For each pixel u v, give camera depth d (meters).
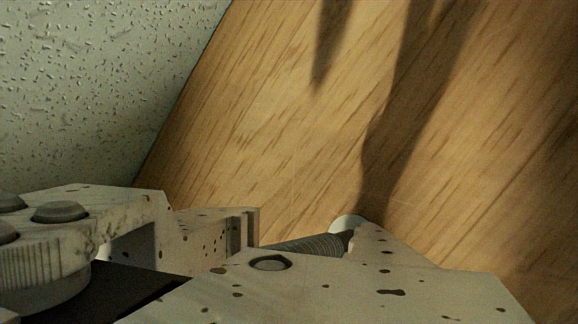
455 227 0.101
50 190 0.057
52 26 0.111
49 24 0.110
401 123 0.110
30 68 0.114
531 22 0.092
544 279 0.088
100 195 0.055
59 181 0.149
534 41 0.092
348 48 0.120
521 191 0.092
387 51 0.113
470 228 0.099
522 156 0.093
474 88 0.100
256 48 0.140
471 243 0.098
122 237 0.060
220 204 0.146
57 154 0.141
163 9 0.133
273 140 0.134
